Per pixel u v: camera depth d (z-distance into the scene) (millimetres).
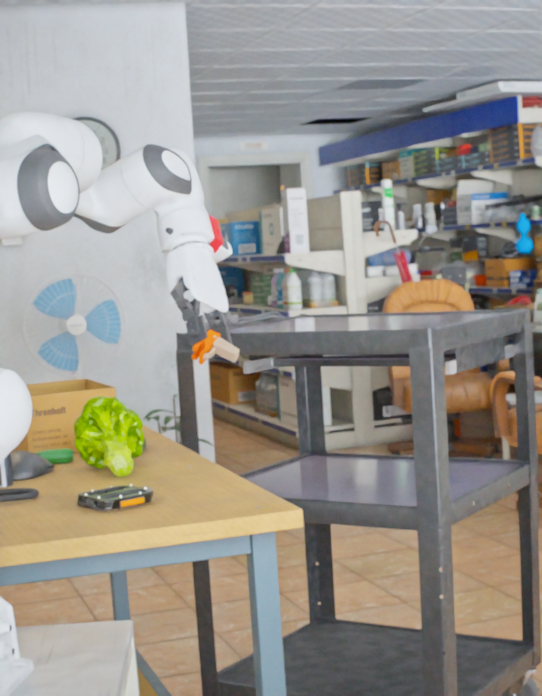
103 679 1440
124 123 5254
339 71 7861
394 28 6334
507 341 9240
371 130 12270
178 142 5334
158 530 1829
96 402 2331
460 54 7383
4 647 1428
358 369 7441
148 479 2233
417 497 2586
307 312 7338
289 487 2941
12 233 1601
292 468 3192
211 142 11975
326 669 2999
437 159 10062
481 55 7462
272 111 9960
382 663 3015
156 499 2045
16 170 1564
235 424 8764
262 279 7953
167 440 2688
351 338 2643
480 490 2744
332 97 9268
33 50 5113
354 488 2879
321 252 7348
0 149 1613
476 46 7087
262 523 1881
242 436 8182
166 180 1938
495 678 2830
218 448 7746
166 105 5309
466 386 6520
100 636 1611
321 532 3403
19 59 5096
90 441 2325
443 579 2579
